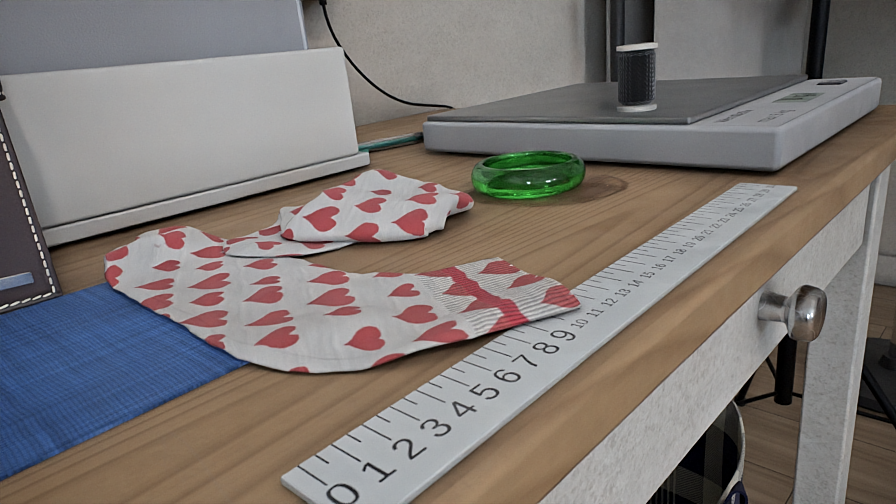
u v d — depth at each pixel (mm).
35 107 347
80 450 168
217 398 187
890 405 941
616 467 255
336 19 805
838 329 601
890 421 946
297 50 462
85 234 375
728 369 342
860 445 1231
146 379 200
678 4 1152
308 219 321
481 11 1001
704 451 756
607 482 251
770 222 291
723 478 739
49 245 363
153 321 246
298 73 462
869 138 442
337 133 496
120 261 294
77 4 370
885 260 1875
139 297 266
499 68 1055
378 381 187
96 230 379
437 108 963
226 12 435
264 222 385
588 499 241
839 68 1819
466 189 417
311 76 471
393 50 882
